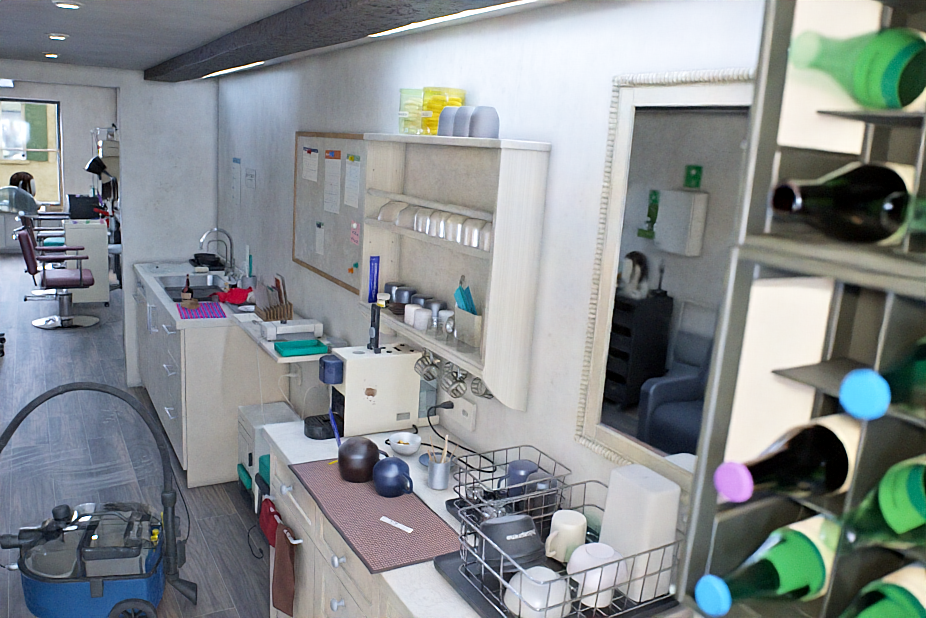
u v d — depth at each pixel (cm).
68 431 436.2
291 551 222.3
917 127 62.4
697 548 64.6
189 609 281.6
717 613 58.6
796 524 66.5
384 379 234.6
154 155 494.5
